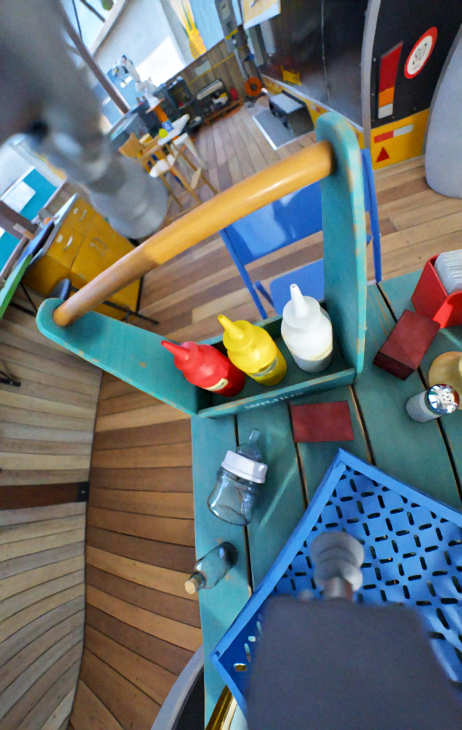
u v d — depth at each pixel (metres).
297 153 0.095
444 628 0.154
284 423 0.328
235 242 0.560
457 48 0.636
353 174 0.088
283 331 0.254
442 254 0.210
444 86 0.693
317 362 0.284
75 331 0.186
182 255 1.985
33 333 1.402
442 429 0.234
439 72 0.826
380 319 0.316
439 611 0.163
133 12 4.015
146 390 0.251
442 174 0.925
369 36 0.730
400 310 0.306
